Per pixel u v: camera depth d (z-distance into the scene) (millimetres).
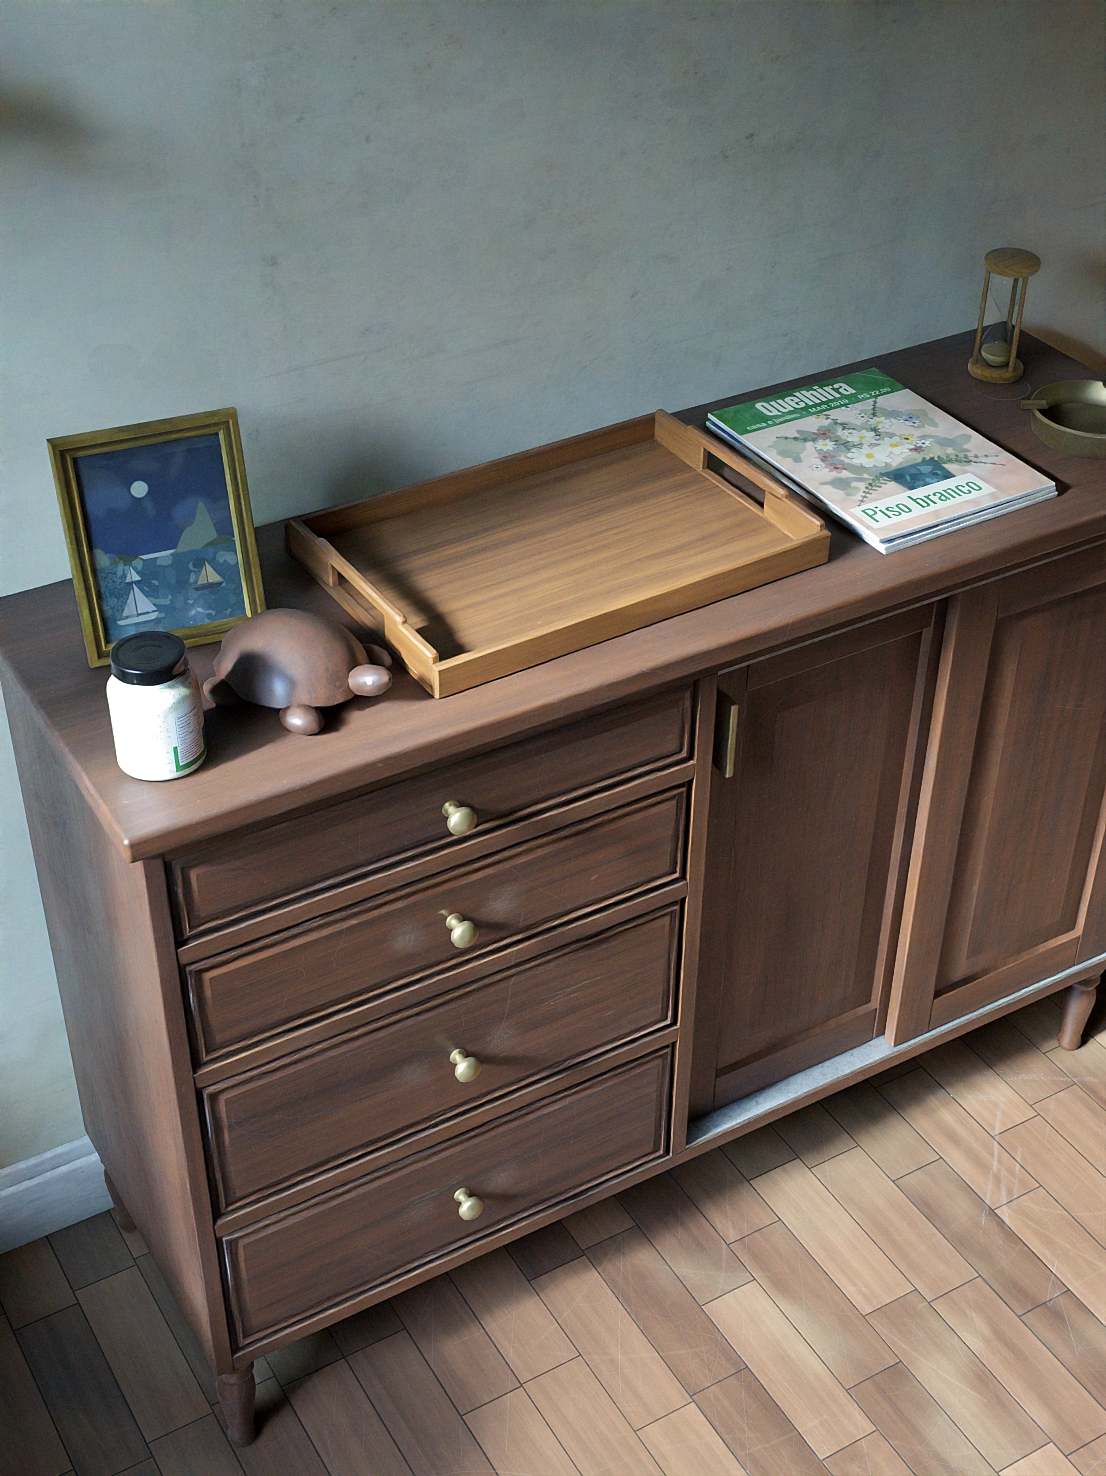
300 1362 2060
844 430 1958
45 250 1617
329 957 1665
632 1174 2058
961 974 2199
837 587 1758
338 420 1846
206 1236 1767
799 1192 2243
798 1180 2257
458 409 1909
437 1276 2147
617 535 1812
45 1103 2104
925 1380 2049
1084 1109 2347
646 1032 1944
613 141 1841
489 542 1800
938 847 2040
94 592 1623
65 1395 2027
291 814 1560
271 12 1610
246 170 1670
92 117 1580
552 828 1722
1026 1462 1975
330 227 1738
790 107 1924
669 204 1910
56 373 1678
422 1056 1792
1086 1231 2204
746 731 1835
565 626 1651
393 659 1663
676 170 1894
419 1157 1865
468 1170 1913
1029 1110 2345
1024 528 1840
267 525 1834
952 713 1934
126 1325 2095
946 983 2194
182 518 1635
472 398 1910
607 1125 1991
